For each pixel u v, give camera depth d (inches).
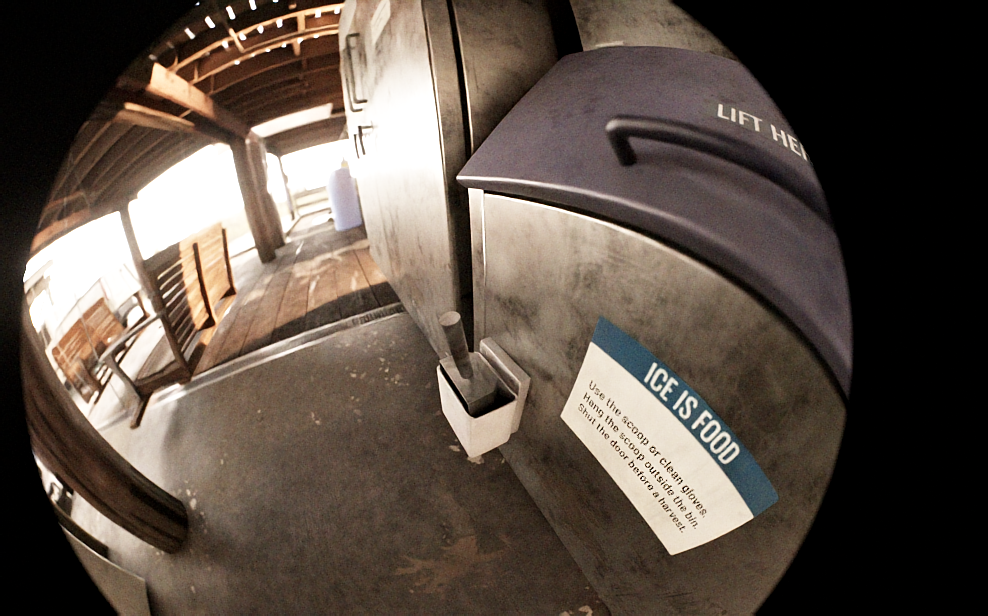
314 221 218.85
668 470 6.20
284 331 56.18
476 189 12.98
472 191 13.43
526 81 12.09
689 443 5.31
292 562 18.45
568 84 7.50
